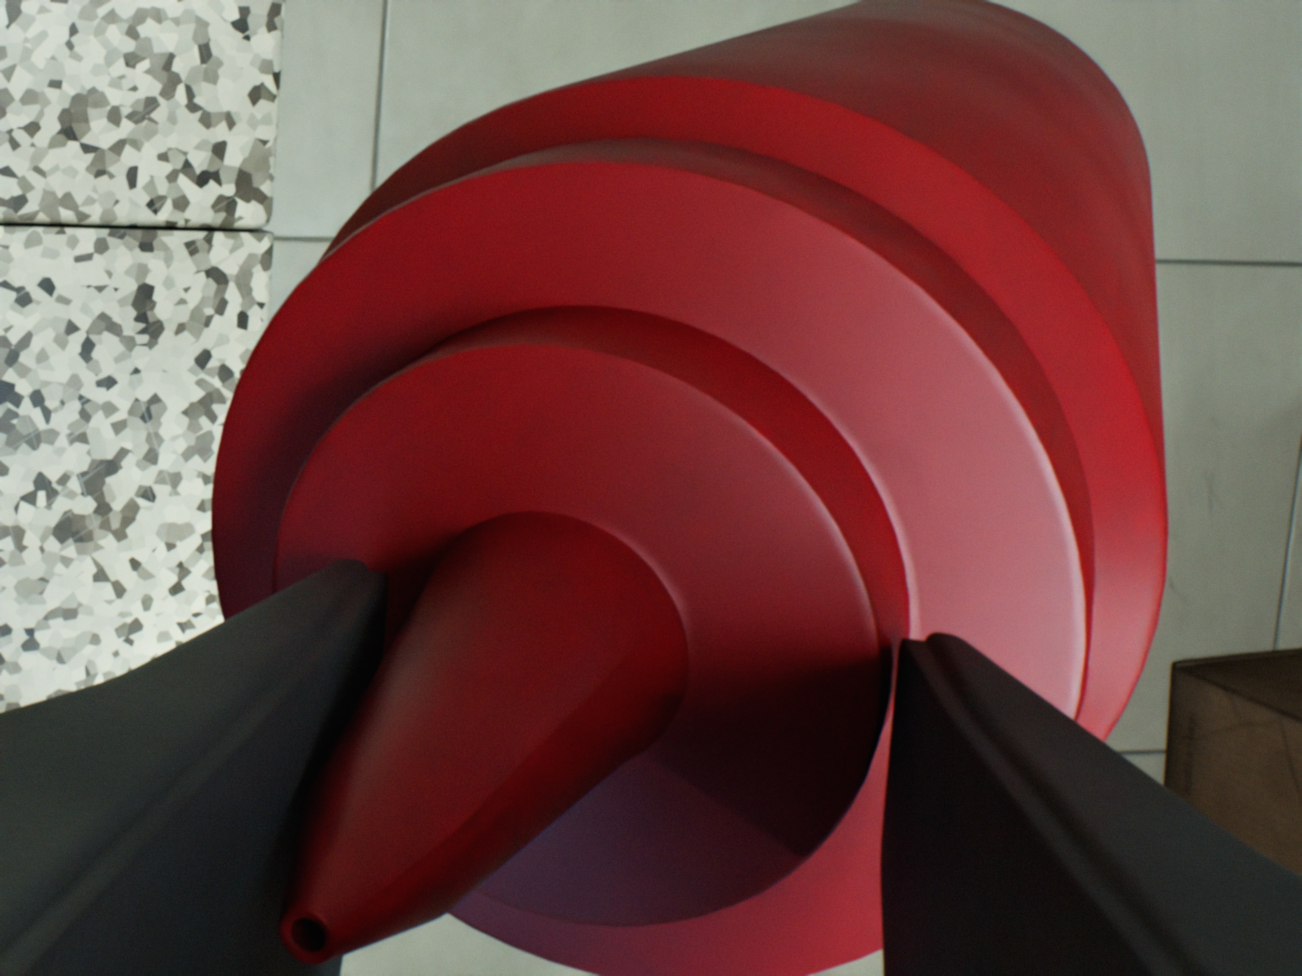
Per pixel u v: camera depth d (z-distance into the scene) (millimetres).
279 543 100
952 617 92
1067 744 69
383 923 67
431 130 1276
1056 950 58
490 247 101
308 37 1250
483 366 92
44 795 58
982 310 95
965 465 90
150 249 304
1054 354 100
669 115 109
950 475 91
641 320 96
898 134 104
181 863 59
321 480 98
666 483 89
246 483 111
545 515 92
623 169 96
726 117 107
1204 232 1412
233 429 111
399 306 104
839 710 86
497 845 73
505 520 92
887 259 91
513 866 96
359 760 72
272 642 77
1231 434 1441
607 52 1295
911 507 92
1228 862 58
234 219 306
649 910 93
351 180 1270
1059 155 133
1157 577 101
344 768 72
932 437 91
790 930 99
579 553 88
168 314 306
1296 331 1440
